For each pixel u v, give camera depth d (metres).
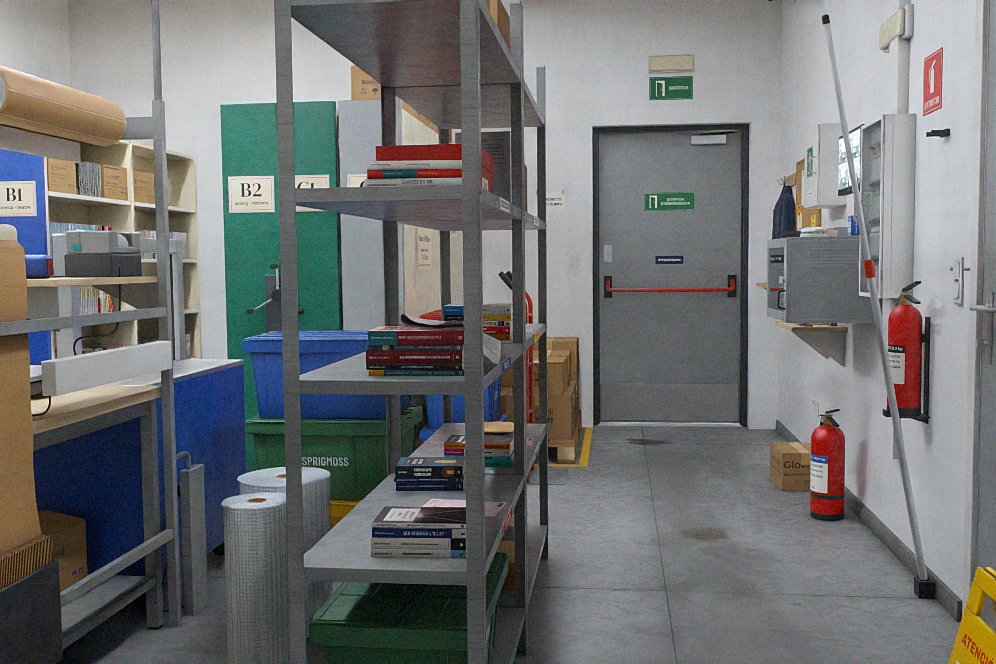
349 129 5.079
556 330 7.036
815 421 5.595
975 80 3.044
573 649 3.016
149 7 7.239
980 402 3.054
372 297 5.124
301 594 2.082
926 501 3.585
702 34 6.776
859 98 4.566
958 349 3.246
